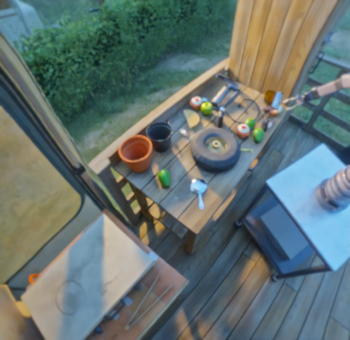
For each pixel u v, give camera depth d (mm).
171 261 1599
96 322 689
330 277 1450
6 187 2559
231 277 1515
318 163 1121
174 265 1581
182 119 1208
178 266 1577
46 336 659
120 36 2951
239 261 1579
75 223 1102
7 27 3438
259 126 1174
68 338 656
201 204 924
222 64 1475
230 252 1620
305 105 2091
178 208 922
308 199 1002
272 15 983
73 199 2374
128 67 3333
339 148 2117
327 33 1084
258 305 1387
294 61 1087
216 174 1009
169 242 1681
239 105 1234
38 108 543
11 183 2584
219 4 3958
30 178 2560
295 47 1025
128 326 764
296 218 951
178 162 1049
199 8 3493
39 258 989
